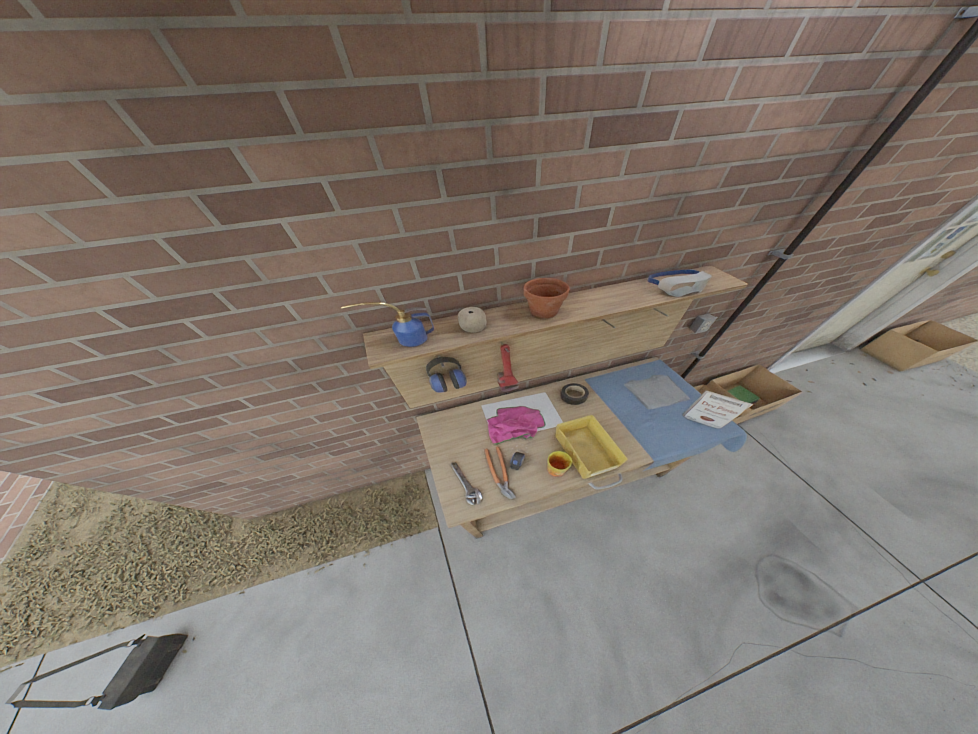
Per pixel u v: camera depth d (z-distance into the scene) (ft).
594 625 4.824
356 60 1.616
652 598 5.042
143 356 2.615
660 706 4.206
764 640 4.644
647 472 5.892
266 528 5.990
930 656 4.470
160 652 4.486
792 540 5.574
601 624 4.830
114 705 3.997
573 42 1.811
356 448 5.042
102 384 2.715
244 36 1.451
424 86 1.774
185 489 4.511
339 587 5.276
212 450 3.949
